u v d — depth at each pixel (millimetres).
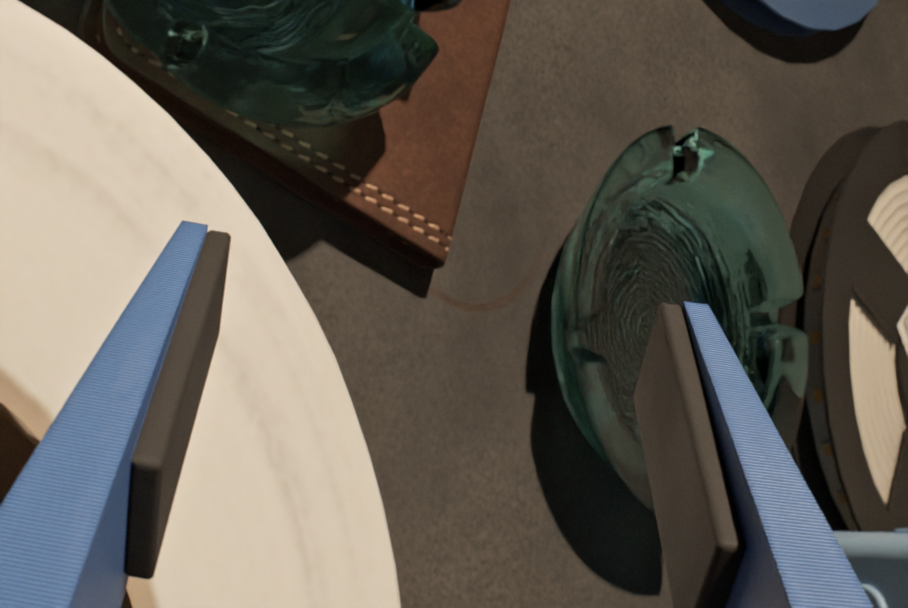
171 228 155
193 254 109
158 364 94
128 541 89
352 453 171
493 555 337
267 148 290
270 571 158
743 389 107
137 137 153
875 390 466
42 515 75
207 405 155
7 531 72
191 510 151
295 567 161
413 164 322
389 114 318
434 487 326
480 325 345
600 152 390
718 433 103
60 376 141
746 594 90
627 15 409
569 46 386
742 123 448
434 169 326
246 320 161
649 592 381
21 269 139
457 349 338
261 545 157
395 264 326
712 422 105
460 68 338
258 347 162
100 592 80
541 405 358
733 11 453
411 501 320
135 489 87
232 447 156
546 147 373
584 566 362
